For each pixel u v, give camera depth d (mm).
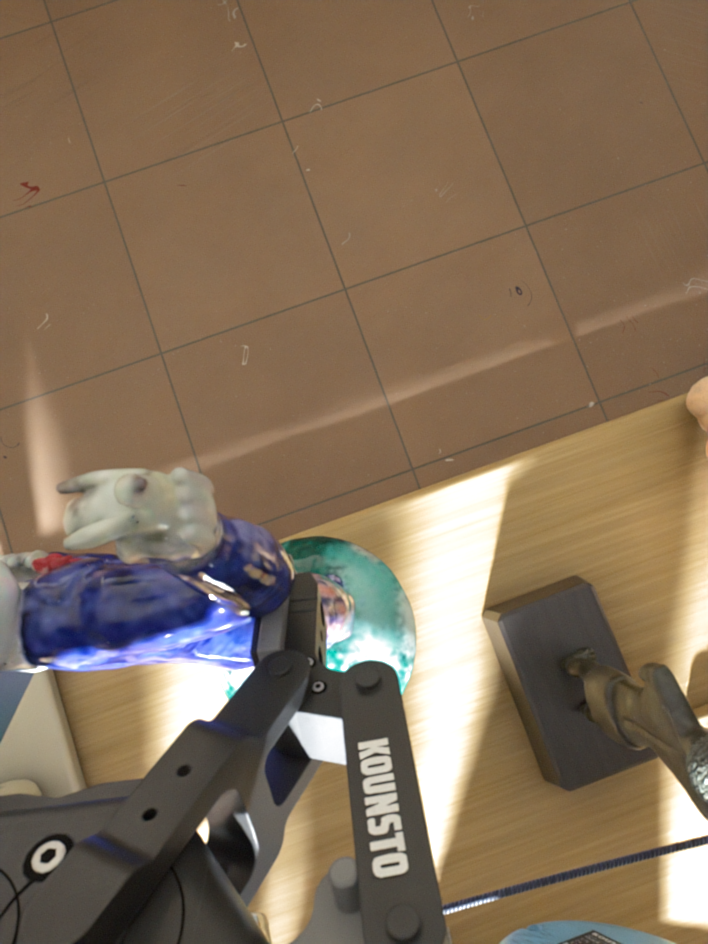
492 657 434
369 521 447
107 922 110
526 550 443
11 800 140
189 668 436
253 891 145
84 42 1363
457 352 1266
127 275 1296
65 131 1338
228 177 1319
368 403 1255
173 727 432
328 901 121
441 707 431
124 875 113
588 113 1326
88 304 1289
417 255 1292
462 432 1246
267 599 163
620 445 451
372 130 1328
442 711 430
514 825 421
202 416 1257
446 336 1270
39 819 134
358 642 316
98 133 1336
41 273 1299
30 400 1266
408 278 1286
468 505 448
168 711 433
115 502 122
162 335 1279
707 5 1352
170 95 1344
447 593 440
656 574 440
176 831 122
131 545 125
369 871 116
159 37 1362
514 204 1303
